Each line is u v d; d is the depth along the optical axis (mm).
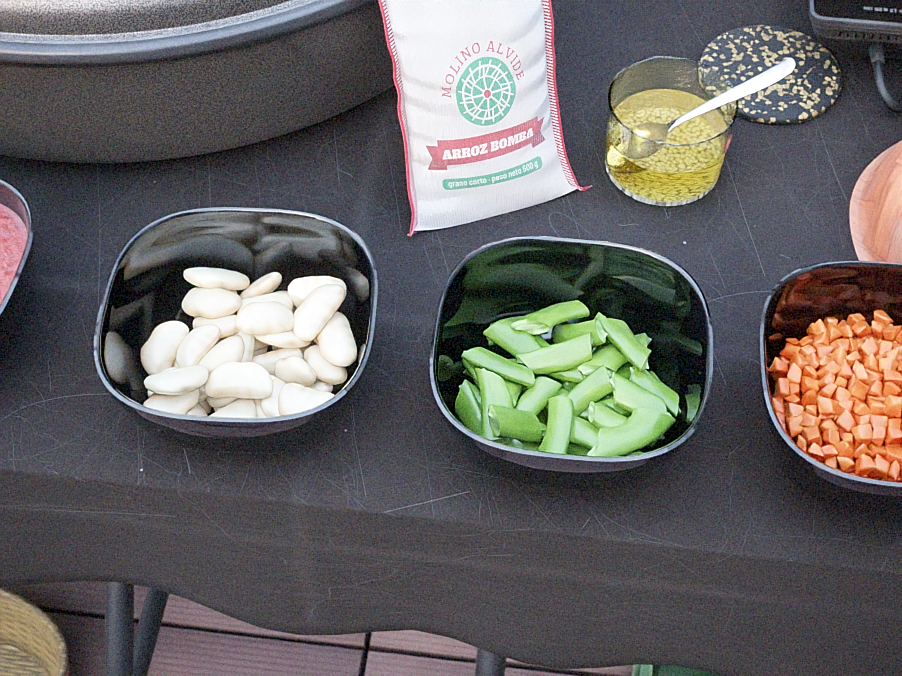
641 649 954
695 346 867
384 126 1048
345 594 944
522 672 1612
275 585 941
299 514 872
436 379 827
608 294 911
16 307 882
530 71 955
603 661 964
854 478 790
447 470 875
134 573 981
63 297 951
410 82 939
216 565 936
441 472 874
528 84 957
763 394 827
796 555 842
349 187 1012
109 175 1017
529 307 920
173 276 921
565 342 879
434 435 890
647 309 906
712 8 1128
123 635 1308
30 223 894
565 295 916
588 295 914
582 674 1620
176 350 889
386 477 871
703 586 879
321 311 889
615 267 898
